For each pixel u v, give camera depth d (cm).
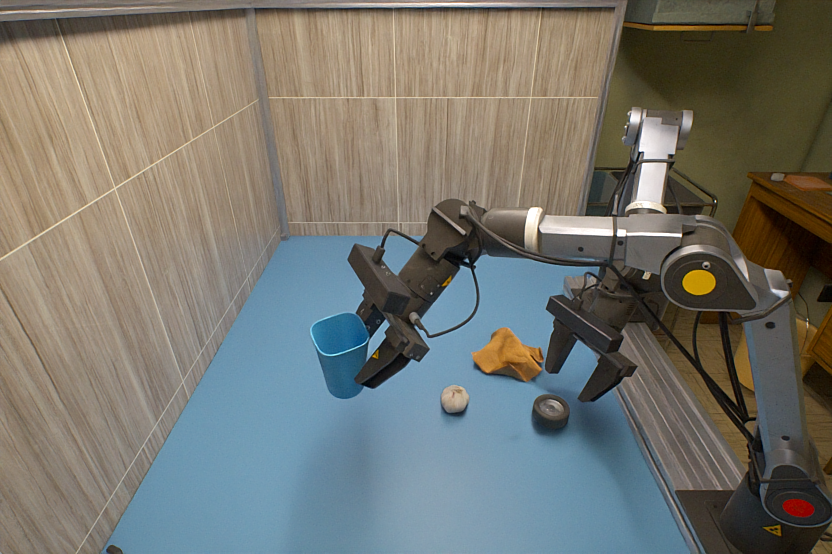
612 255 46.9
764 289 42.6
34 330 51.3
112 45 64.2
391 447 76.5
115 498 65.0
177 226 81.5
